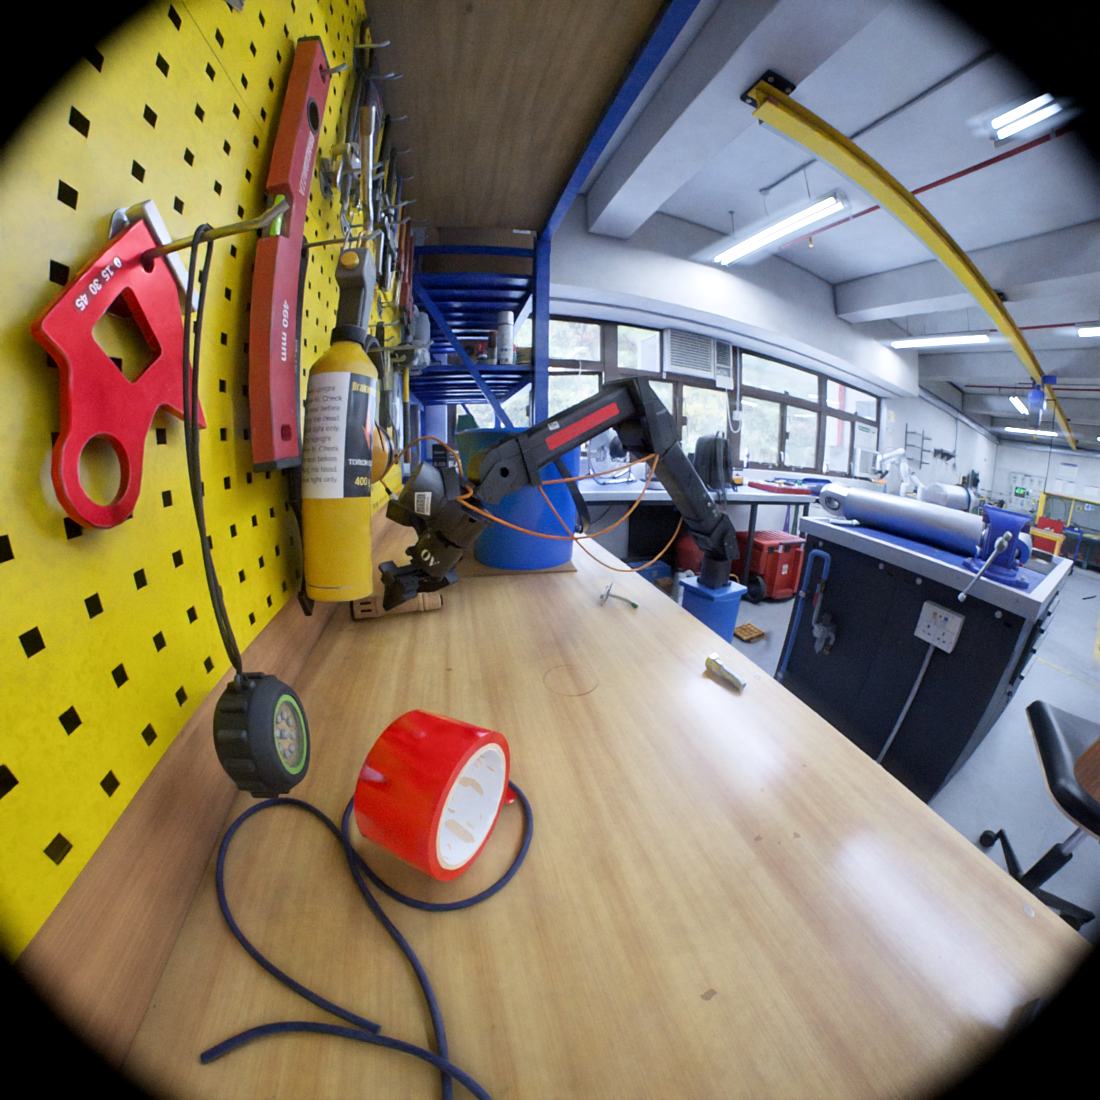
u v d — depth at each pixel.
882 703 0.983
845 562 1.195
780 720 0.314
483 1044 0.082
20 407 0.054
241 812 0.189
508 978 0.118
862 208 1.356
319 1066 0.057
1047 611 0.744
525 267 1.280
